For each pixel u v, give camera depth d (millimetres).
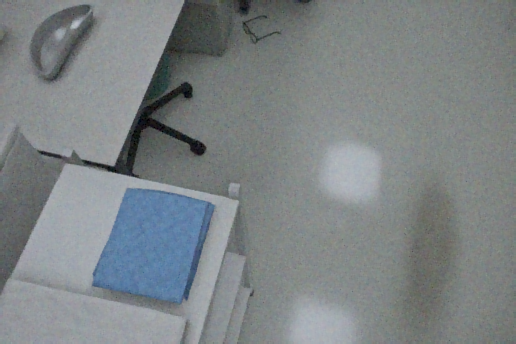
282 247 1786
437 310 1676
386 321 1662
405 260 1758
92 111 1161
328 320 1666
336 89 2107
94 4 1320
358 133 2004
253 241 1798
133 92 1185
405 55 2187
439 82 2116
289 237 1804
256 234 1811
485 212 1838
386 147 1972
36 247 893
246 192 1889
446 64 2161
